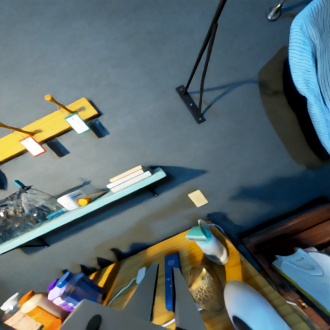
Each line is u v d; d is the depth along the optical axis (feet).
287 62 1.194
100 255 1.527
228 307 0.489
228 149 1.346
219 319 0.649
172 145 1.290
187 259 1.084
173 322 0.721
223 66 1.160
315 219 1.409
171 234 1.538
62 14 0.987
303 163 1.455
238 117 1.277
